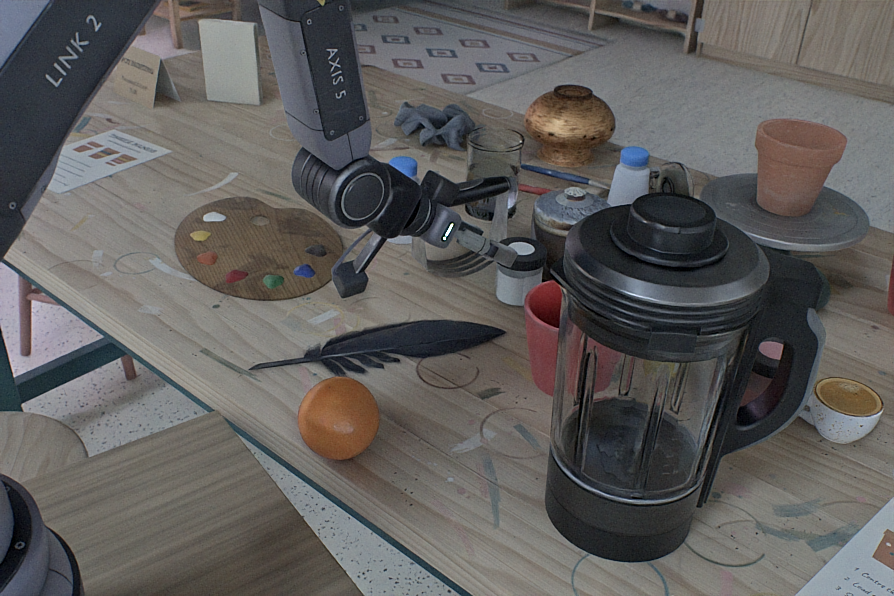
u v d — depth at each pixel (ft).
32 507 1.663
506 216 3.758
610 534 2.424
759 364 2.927
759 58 14.650
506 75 14.062
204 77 5.849
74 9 1.385
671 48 15.727
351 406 2.655
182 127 5.093
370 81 5.894
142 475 2.768
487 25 16.551
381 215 2.314
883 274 3.911
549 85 13.774
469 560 2.460
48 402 6.888
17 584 1.513
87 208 4.191
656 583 2.415
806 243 3.335
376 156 4.832
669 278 2.029
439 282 3.724
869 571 2.469
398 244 3.994
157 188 4.400
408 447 2.846
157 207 4.224
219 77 5.374
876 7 13.086
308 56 1.938
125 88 5.462
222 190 4.406
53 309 7.993
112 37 1.459
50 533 1.766
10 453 4.213
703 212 2.124
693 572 2.451
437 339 3.350
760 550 2.527
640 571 2.447
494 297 3.638
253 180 4.518
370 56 14.674
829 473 2.809
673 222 2.074
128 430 6.643
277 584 2.429
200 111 5.319
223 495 2.707
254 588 2.415
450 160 4.820
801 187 3.424
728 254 2.132
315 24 1.906
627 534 2.411
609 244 2.155
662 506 2.361
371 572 5.586
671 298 1.994
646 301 2.007
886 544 2.556
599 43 15.779
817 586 2.418
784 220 3.494
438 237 2.493
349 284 2.523
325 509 6.030
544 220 3.617
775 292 2.142
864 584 2.429
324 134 2.073
